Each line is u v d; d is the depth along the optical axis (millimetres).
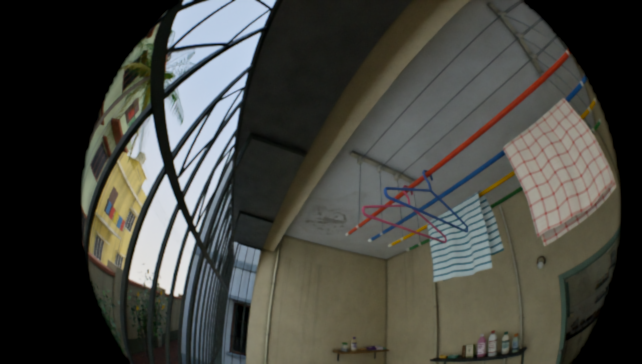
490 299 1453
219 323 1247
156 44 58
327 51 556
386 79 652
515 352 900
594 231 646
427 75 820
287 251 2414
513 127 966
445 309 1868
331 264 2627
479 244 699
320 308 2279
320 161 1049
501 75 703
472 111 901
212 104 285
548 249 1079
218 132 394
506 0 268
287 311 2074
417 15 415
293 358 1821
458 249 811
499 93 801
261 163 1050
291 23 451
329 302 2370
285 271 2288
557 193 345
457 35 595
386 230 1090
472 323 1513
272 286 2101
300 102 741
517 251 1367
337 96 718
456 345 1547
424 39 492
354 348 2072
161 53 76
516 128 965
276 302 2063
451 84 836
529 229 1307
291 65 597
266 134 879
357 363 2114
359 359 2155
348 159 1373
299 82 662
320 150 983
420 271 2403
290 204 1413
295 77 642
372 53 565
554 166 354
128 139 94
